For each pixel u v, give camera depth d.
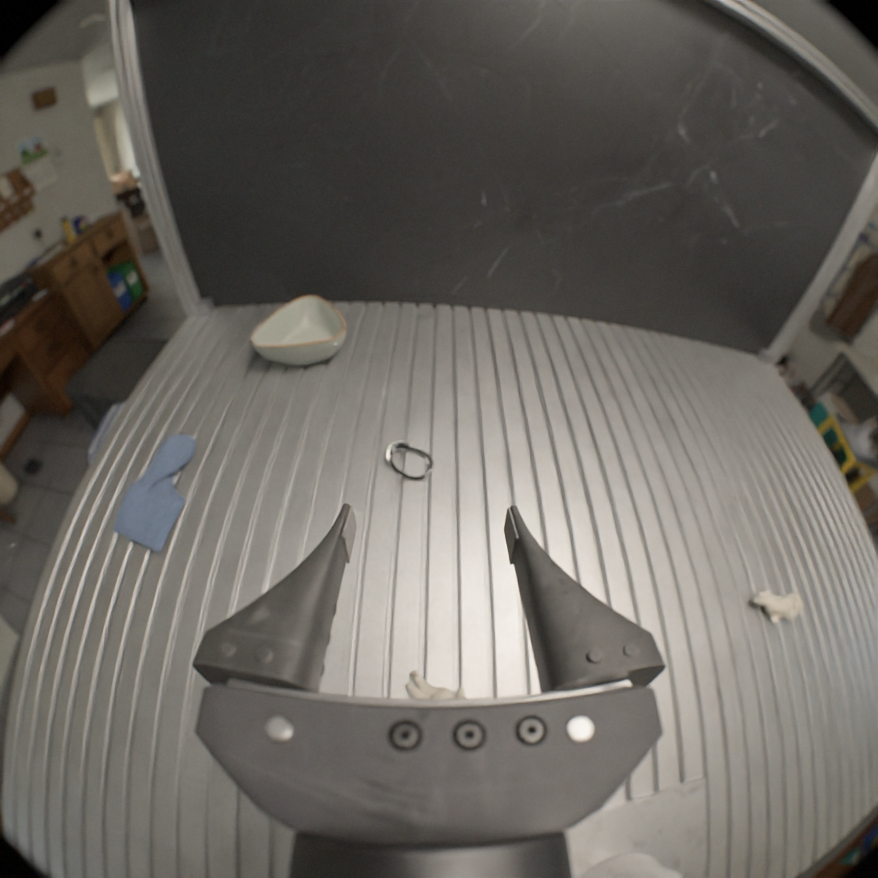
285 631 0.090
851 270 1.326
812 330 2.094
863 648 0.356
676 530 0.526
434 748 0.061
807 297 0.705
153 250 3.150
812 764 0.253
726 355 0.891
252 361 0.710
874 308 1.282
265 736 0.059
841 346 1.459
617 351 0.818
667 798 0.266
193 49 0.324
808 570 0.473
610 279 0.791
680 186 0.573
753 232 0.615
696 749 0.313
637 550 0.503
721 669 0.381
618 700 0.068
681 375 0.791
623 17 0.308
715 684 0.368
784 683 0.350
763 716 0.325
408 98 0.483
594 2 0.295
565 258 0.758
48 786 0.170
